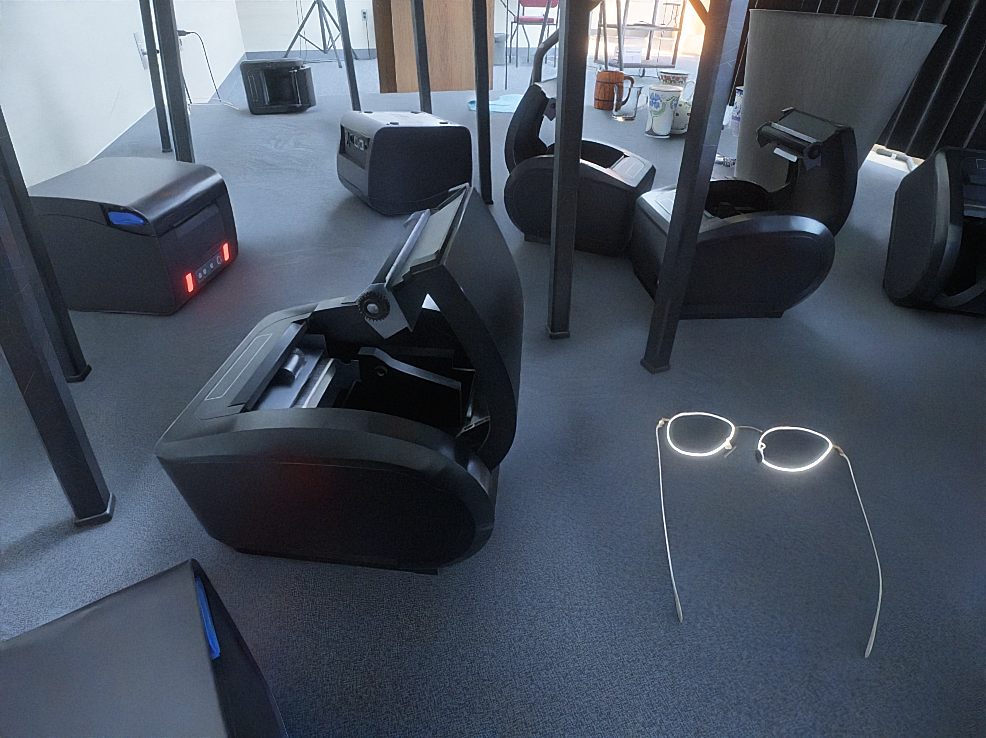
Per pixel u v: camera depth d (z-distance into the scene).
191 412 0.276
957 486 0.374
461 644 0.278
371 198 0.767
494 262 0.261
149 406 0.431
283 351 0.308
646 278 0.594
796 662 0.271
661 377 0.480
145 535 0.328
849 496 0.366
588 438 0.412
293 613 0.289
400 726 0.245
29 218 0.374
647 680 0.264
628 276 0.652
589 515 0.350
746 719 0.248
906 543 0.333
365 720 0.246
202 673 0.142
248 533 0.292
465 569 0.315
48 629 0.156
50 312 0.412
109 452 0.386
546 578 0.311
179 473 0.262
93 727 0.129
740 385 0.472
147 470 0.373
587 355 0.506
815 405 0.450
